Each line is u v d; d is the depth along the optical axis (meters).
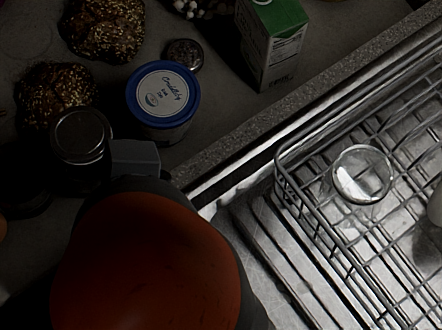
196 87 1.265
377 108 1.221
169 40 1.403
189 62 1.377
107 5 1.360
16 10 1.370
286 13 1.247
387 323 1.066
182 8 1.398
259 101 1.397
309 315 1.124
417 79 1.249
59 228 1.265
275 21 1.239
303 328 1.119
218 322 0.660
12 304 1.905
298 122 1.211
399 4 1.513
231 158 1.173
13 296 1.227
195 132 1.357
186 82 1.266
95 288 0.622
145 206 0.687
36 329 1.896
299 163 1.170
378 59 1.271
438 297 1.167
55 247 1.254
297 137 1.076
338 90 1.240
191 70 1.373
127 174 0.786
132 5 1.378
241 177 1.168
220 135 1.363
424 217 1.178
